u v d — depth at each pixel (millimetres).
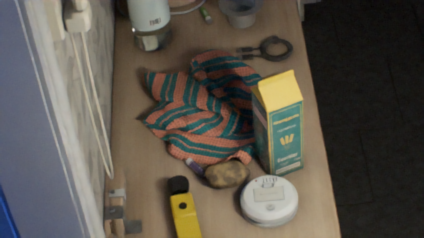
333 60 3188
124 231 1662
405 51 3191
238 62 1956
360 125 2961
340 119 2988
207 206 1718
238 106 1876
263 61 1987
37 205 1390
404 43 3221
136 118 1898
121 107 1925
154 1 1945
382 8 3366
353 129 2952
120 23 2122
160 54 2032
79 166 1385
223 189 1743
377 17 3332
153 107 1916
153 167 1798
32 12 1151
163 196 1744
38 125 1271
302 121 1672
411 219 2675
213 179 1718
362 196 2754
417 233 2638
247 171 1725
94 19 1797
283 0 2129
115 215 1659
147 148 1836
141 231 1686
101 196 1671
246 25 2066
